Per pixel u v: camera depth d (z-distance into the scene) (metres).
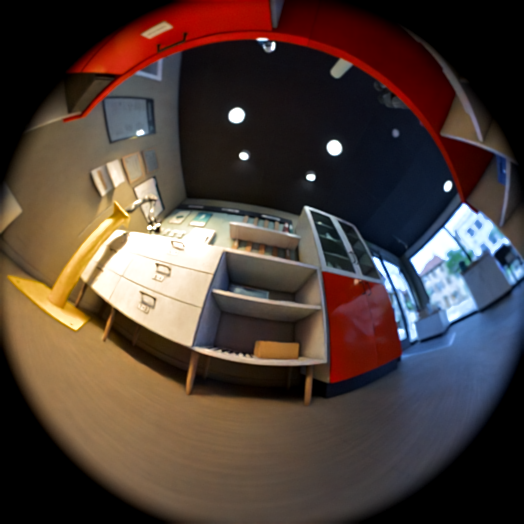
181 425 0.121
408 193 1.120
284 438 0.143
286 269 0.876
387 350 0.521
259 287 1.154
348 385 0.434
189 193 1.949
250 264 0.877
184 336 0.429
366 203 1.651
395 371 0.411
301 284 1.026
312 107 0.713
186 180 1.720
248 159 1.465
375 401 0.209
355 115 0.613
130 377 0.198
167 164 1.157
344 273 0.917
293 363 0.456
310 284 0.890
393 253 2.386
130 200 0.817
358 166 1.206
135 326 0.662
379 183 1.272
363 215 1.861
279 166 1.519
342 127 0.827
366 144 0.886
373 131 0.682
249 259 0.833
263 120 0.964
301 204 2.001
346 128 0.818
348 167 1.278
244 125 1.030
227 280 1.032
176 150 1.169
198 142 1.188
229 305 0.784
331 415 0.229
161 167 1.077
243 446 0.105
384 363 0.459
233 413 0.270
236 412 0.282
